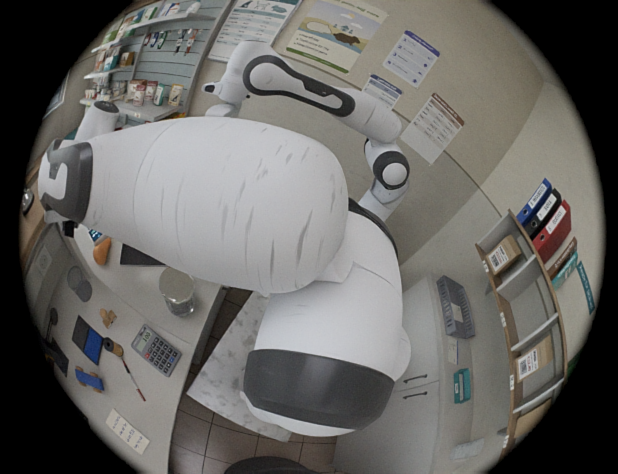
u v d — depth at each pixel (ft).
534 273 1.769
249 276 0.312
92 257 1.387
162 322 1.579
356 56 2.808
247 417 1.595
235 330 2.290
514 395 0.870
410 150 3.932
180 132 0.288
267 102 3.688
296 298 0.420
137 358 1.176
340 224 0.346
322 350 0.324
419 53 2.433
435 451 1.130
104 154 0.248
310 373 0.289
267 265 0.294
